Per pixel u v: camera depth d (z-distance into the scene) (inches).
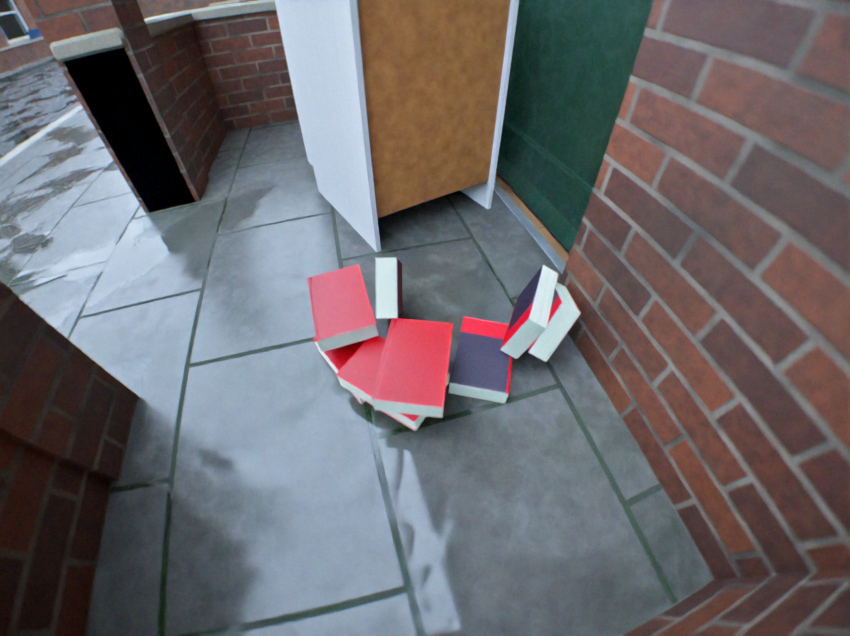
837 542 12.36
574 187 40.35
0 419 15.20
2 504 14.45
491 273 41.08
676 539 22.23
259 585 20.12
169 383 30.09
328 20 26.45
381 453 26.93
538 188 48.26
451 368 32.36
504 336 32.71
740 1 12.00
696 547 21.66
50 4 27.31
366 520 23.51
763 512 16.36
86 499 20.56
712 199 16.81
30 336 18.41
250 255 42.74
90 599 17.97
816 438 13.31
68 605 16.26
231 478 24.84
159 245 44.47
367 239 43.98
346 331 28.45
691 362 20.64
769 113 12.64
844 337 11.71
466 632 18.92
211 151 62.12
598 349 30.68
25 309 18.32
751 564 17.19
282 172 58.35
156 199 49.40
